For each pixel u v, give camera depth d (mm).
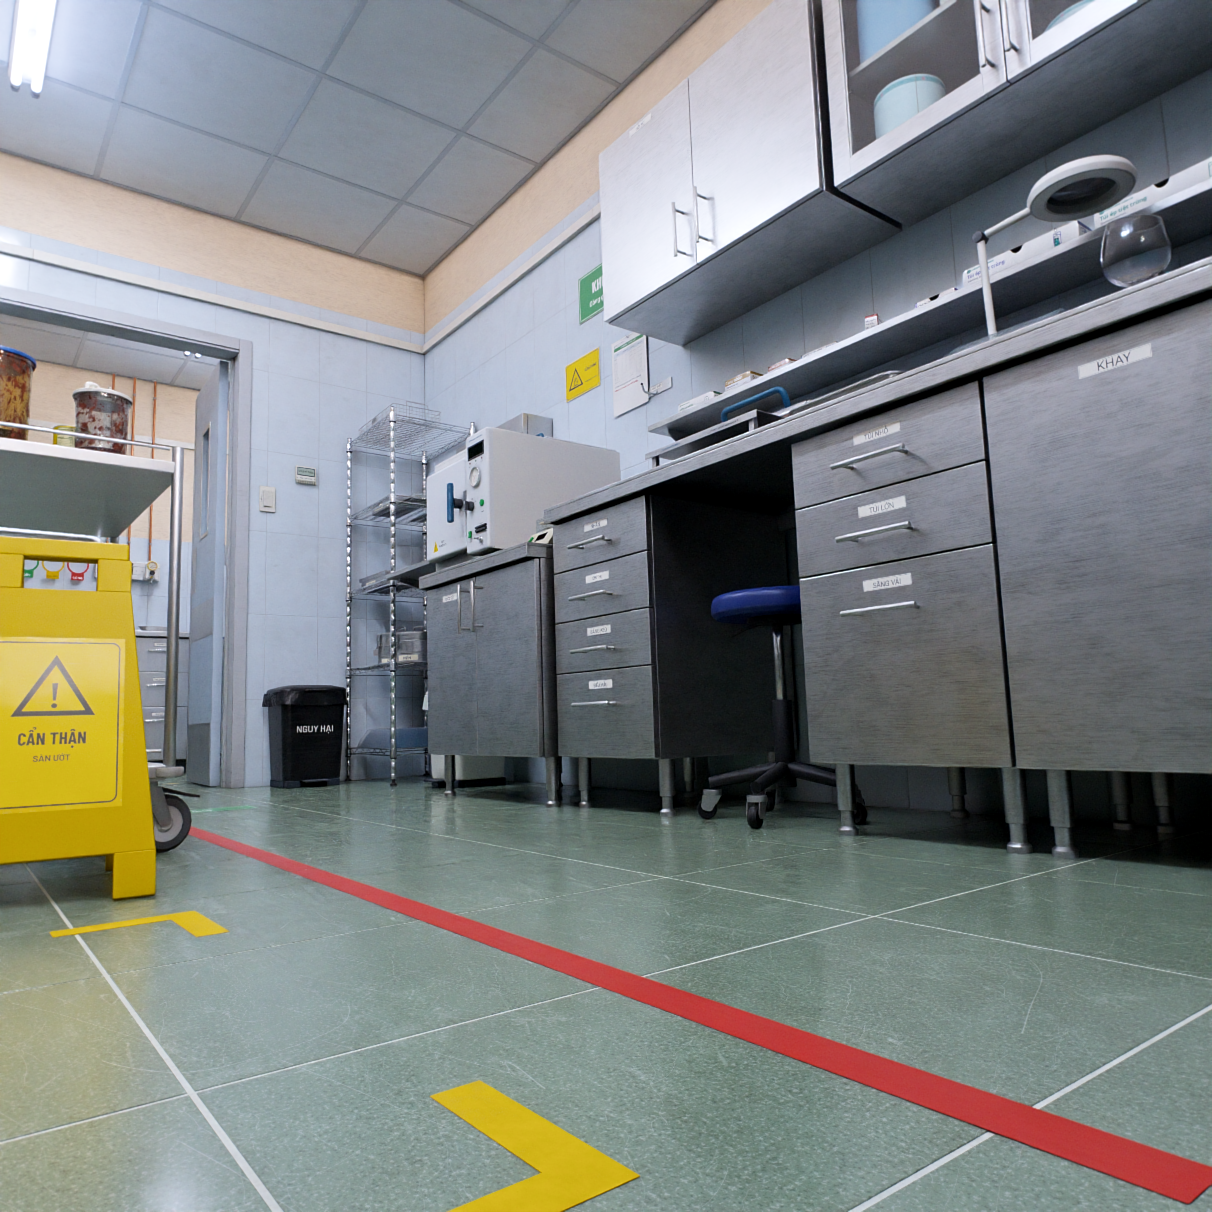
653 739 2273
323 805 2957
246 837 2139
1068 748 1439
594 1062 666
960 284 2266
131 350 5723
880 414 1764
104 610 1527
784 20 2327
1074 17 1742
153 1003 846
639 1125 561
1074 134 2028
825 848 1678
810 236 2426
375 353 4675
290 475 4323
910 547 1694
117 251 3969
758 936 1029
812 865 1496
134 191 4041
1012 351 1518
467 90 3469
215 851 1906
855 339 2289
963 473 1613
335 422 4495
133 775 1449
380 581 4056
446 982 885
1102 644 1405
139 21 3079
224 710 4088
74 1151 550
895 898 1213
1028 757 1491
